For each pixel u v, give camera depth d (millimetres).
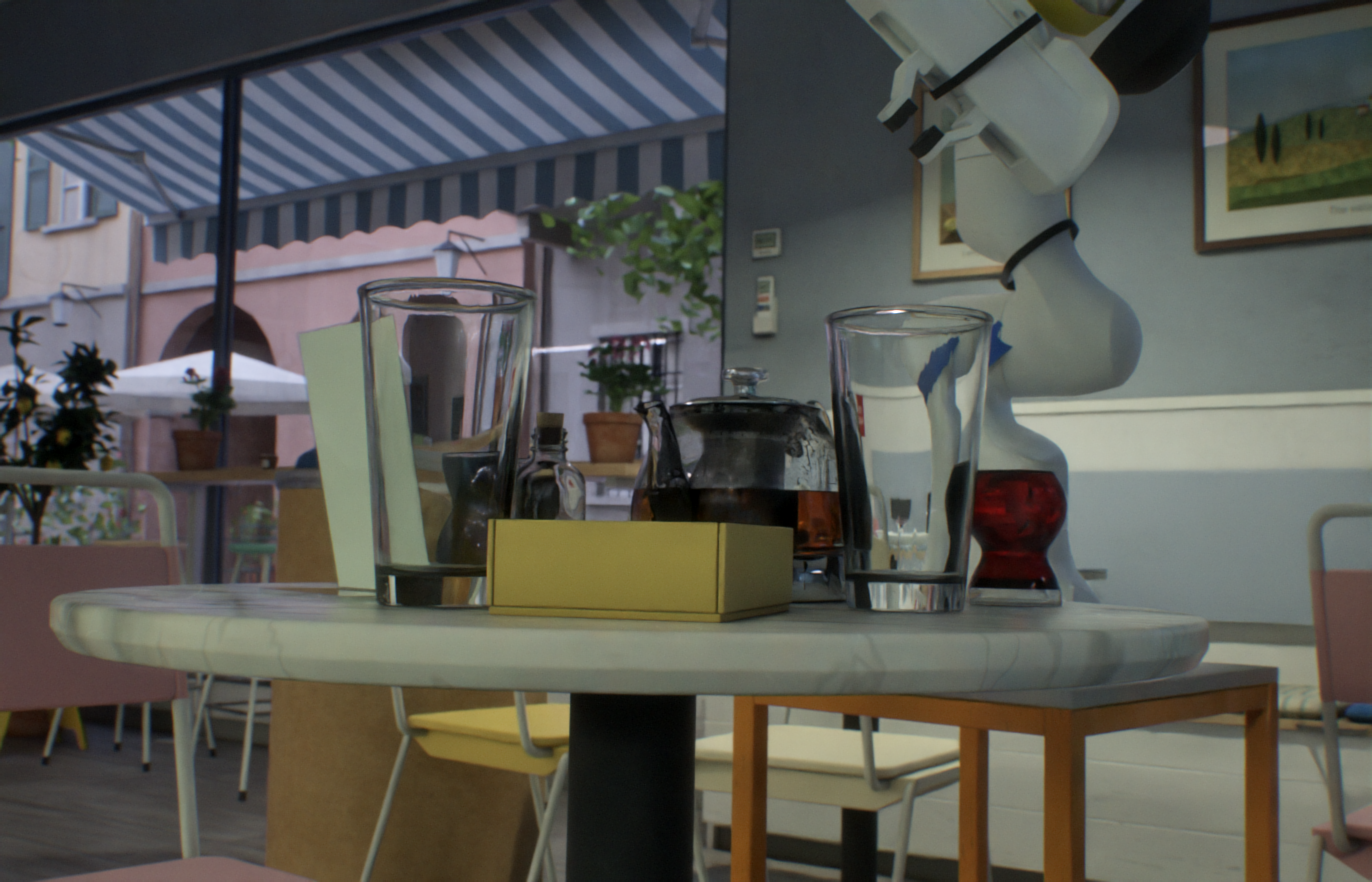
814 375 4362
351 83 6800
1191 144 3771
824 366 4344
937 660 591
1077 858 1289
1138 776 3243
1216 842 3141
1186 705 1454
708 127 6453
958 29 968
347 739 2873
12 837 3854
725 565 638
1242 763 3121
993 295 1594
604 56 6129
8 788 4582
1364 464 3487
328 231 7903
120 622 651
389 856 2850
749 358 4496
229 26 6033
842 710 1452
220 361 6017
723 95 6258
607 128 6725
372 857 2636
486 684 573
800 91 4450
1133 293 3833
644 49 6019
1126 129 3870
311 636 588
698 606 639
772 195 4484
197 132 7512
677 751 845
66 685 1436
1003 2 973
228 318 6052
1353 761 2999
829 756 2263
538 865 2368
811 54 4436
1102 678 645
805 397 4375
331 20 5679
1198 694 1476
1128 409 3808
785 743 2401
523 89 6529
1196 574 3626
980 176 1551
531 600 659
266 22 5900
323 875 2871
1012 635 610
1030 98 979
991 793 3434
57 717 5078
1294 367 3595
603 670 565
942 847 3495
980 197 1553
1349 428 3510
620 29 5923
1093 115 987
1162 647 677
